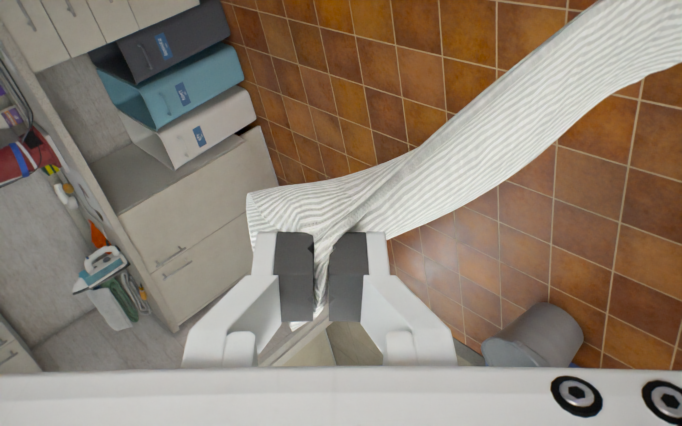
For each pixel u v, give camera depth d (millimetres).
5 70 2351
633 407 102
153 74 2574
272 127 2986
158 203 2766
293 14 2306
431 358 117
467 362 2818
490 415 99
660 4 217
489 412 100
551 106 206
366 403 100
